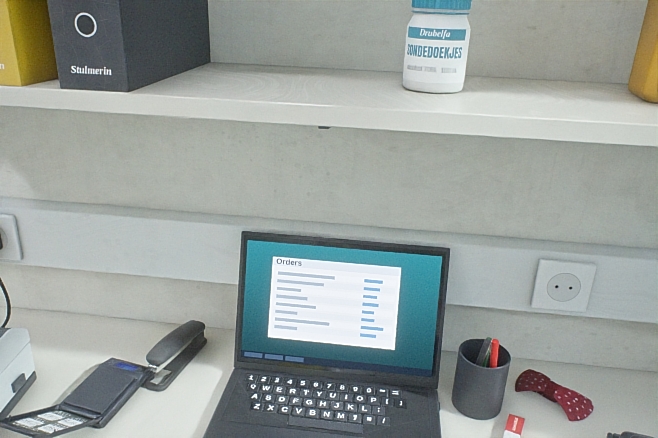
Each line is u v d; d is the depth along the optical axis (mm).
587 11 758
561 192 858
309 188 906
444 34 608
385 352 865
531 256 850
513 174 857
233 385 853
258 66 809
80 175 948
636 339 939
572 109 576
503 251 853
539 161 844
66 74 572
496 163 853
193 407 828
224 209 939
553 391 863
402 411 813
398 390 854
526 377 905
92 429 780
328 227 898
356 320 866
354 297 863
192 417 809
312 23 807
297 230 883
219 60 844
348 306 866
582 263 838
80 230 930
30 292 1056
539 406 858
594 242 883
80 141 924
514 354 979
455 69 627
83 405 794
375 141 863
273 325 880
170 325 1027
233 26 823
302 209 922
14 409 811
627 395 890
